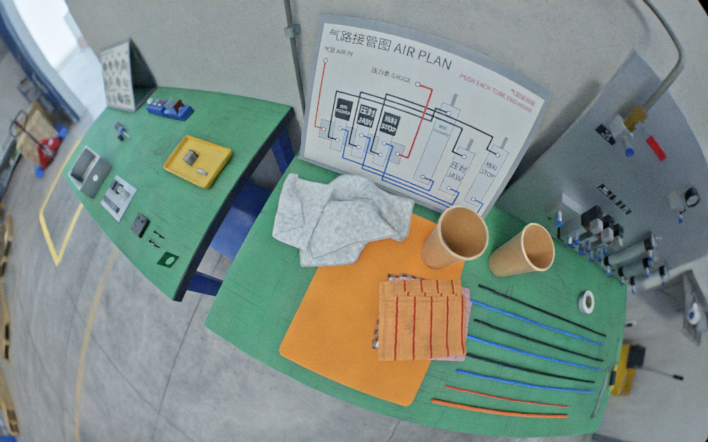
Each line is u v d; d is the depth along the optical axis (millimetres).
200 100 648
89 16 290
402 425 954
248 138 575
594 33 134
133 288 1166
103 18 327
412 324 406
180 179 532
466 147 396
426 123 398
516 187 422
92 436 614
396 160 466
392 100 394
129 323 1077
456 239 433
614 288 425
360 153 484
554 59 221
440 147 416
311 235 456
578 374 349
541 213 441
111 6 284
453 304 418
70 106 1746
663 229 202
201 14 368
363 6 298
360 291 440
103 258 1224
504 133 350
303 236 462
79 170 524
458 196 461
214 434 882
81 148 619
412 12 280
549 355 380
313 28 371
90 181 482
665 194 161
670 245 199
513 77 285
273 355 397
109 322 1057
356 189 468
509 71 282
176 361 1030
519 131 335
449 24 273
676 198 132
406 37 314
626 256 313
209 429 891
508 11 201
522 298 434
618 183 243
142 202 508
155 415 867
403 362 392
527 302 430
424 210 506
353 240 454
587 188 306
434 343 391
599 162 248
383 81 378
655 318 500
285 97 597
